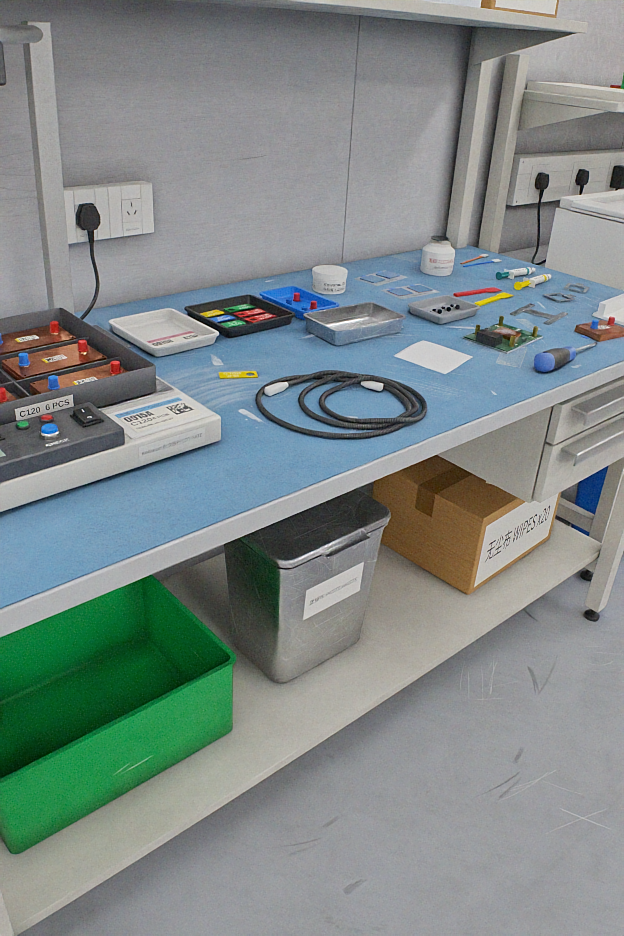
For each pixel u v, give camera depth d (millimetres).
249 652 1456
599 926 1243
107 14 1190
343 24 1487
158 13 1242
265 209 1552
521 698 1691
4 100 1145
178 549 785
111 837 1130
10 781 1013
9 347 1044
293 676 1426
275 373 1162
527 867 1335
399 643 1536
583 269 1813
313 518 1354
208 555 1861
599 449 1415
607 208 1734
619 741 1595
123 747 1146
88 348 1055
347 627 1473
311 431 988
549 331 1405
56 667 1388
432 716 1634
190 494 854
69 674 1406
